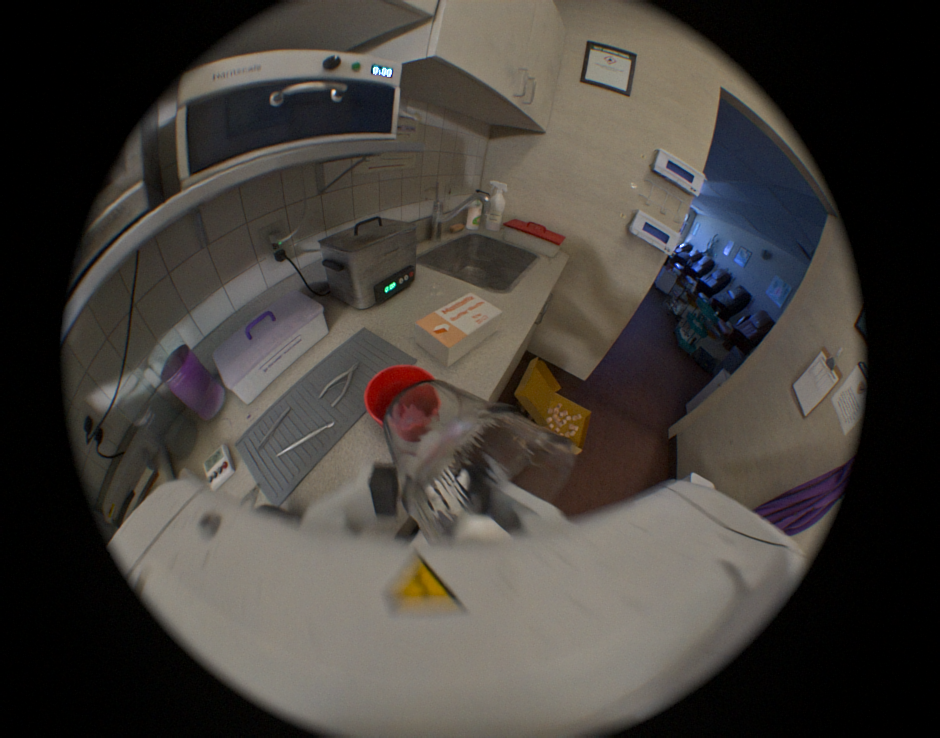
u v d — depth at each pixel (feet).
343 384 1.344
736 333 5.826
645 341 7.356
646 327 8.100
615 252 3.092
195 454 0.749
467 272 3.709
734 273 8.790
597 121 1.772
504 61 0.774
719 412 2.959
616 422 4.816
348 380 1.339
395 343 1.646
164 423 0.684
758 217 3.383
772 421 1.313
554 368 5.416
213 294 0.978
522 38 0.574
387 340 1.656
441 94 1.216
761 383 1.843
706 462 2.754
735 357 5.518
